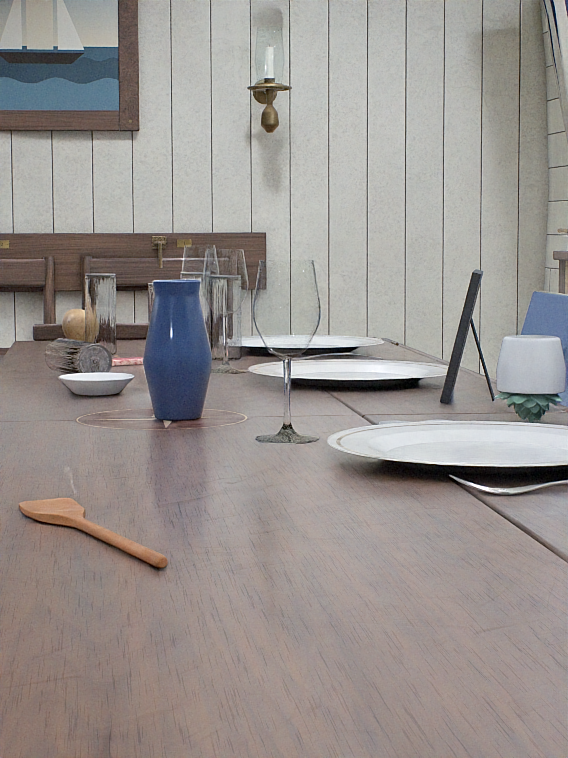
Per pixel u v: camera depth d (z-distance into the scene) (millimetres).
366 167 4294
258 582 1019
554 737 708
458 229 4345
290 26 4228
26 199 4185
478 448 1596
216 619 924
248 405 2025
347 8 4243
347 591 993
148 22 4179
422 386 2263
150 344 1859
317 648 859
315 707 754
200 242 4233
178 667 823
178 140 4221
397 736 711
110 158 4203
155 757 684
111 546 1135
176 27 4190
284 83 4242
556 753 687
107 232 4222
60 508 1249
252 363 2642
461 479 1358
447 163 4322
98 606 956
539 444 1624
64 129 4155
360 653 849
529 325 3313
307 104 4256
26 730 721
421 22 4273
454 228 4343
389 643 869
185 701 764
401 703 760
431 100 4298
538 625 907
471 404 2035
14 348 2986
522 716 739
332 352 2828
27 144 4171
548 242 4362
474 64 4304
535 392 1810
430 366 2406
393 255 4329
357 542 1147
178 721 733
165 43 4190
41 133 4173
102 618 927
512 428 1673
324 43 4245
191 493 1360
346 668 820
